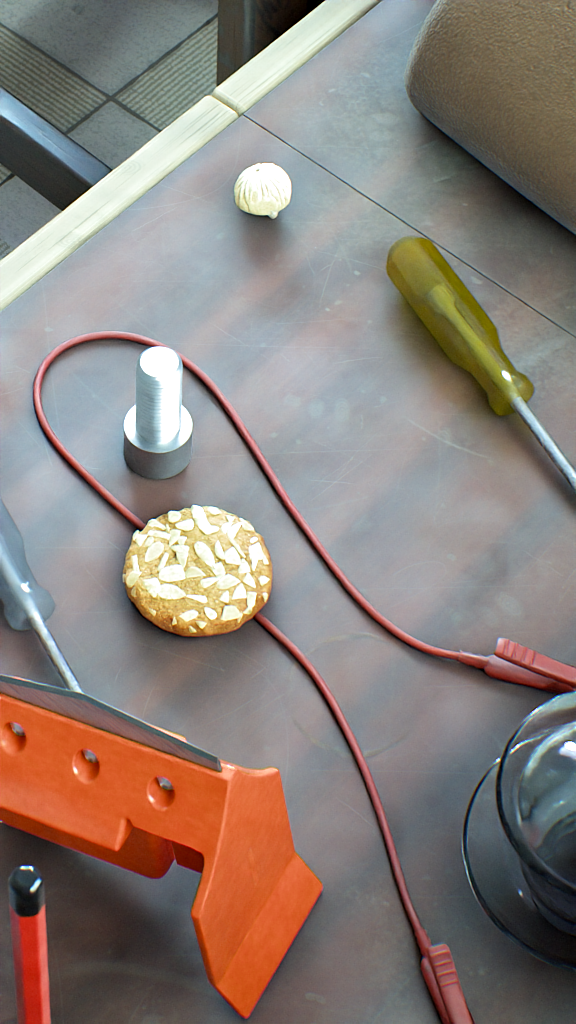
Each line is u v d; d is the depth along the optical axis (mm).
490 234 1375
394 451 1294
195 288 1354
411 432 1300
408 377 1320
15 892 712
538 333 1336
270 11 1639
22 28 2188
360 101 1430
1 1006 1120
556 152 1338
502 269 1361
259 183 1363
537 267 1362
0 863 1162
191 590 1223
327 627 1234
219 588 1225
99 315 1344
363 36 1459
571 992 1122
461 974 1128
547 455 1292
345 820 1174
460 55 1368
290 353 1329
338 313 1344
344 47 1454
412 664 1222
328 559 1253
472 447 1295
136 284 1356
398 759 1192
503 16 1358
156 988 1125
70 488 1281
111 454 1293
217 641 1230
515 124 1351
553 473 1286
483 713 1206
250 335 1336
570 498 1277
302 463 1290
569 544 1261
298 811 1177
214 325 1340
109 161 2102
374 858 1162
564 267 1362
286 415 1307
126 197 1389
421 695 1212
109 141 2114
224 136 1415
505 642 1206
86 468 1288
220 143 1412
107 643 1230
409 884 1154
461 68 1368
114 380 1320
